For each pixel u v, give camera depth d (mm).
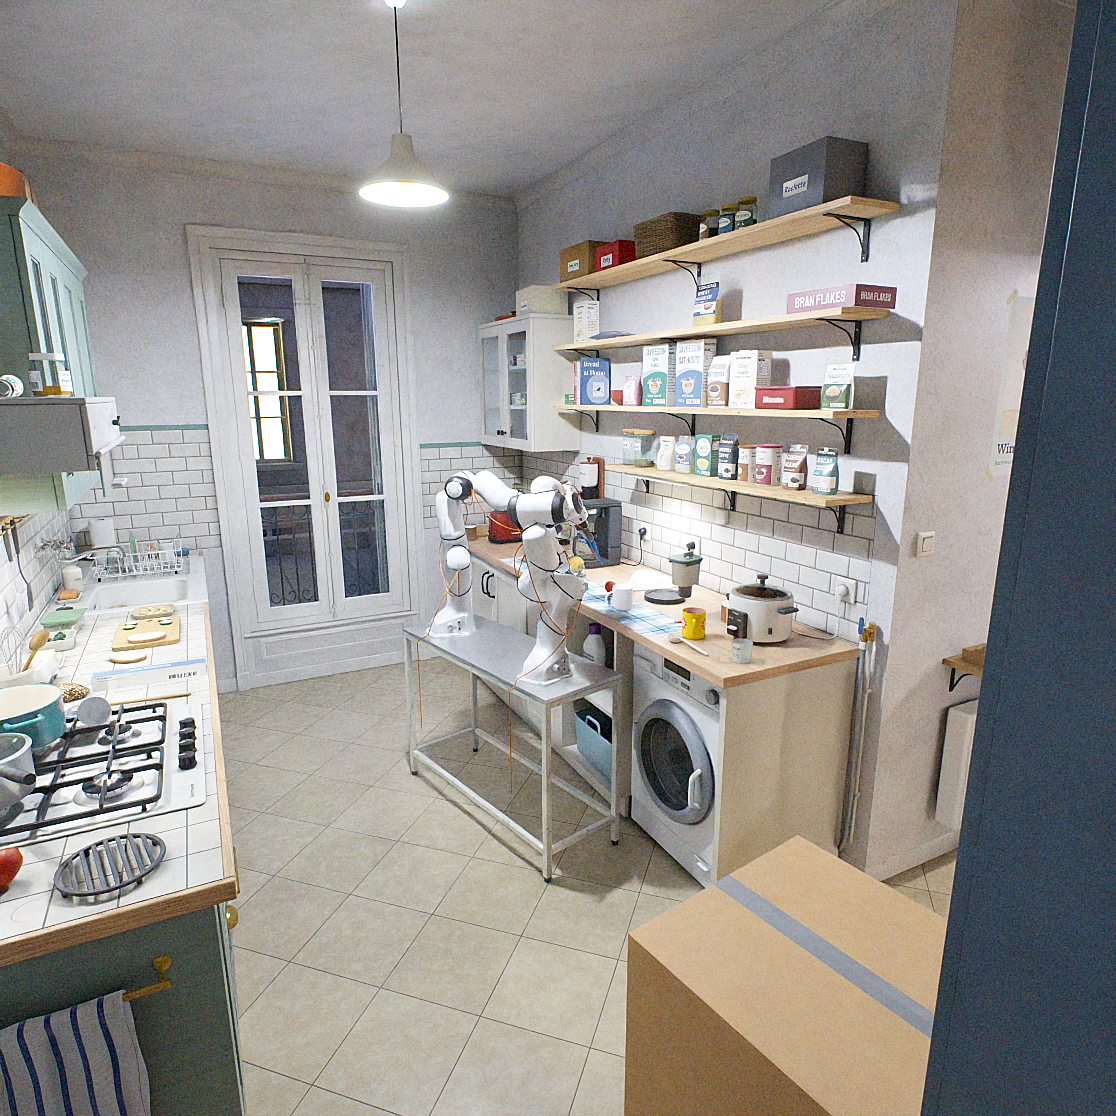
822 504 2314
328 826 3006
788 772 2463
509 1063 1936
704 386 2924
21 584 2659
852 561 2500
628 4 2266
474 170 3938
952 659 2540
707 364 2908
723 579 3139
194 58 2614
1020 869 619
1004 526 602
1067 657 566
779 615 2479
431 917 2478
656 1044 1538
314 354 4210
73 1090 1212
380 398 4462
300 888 2627
